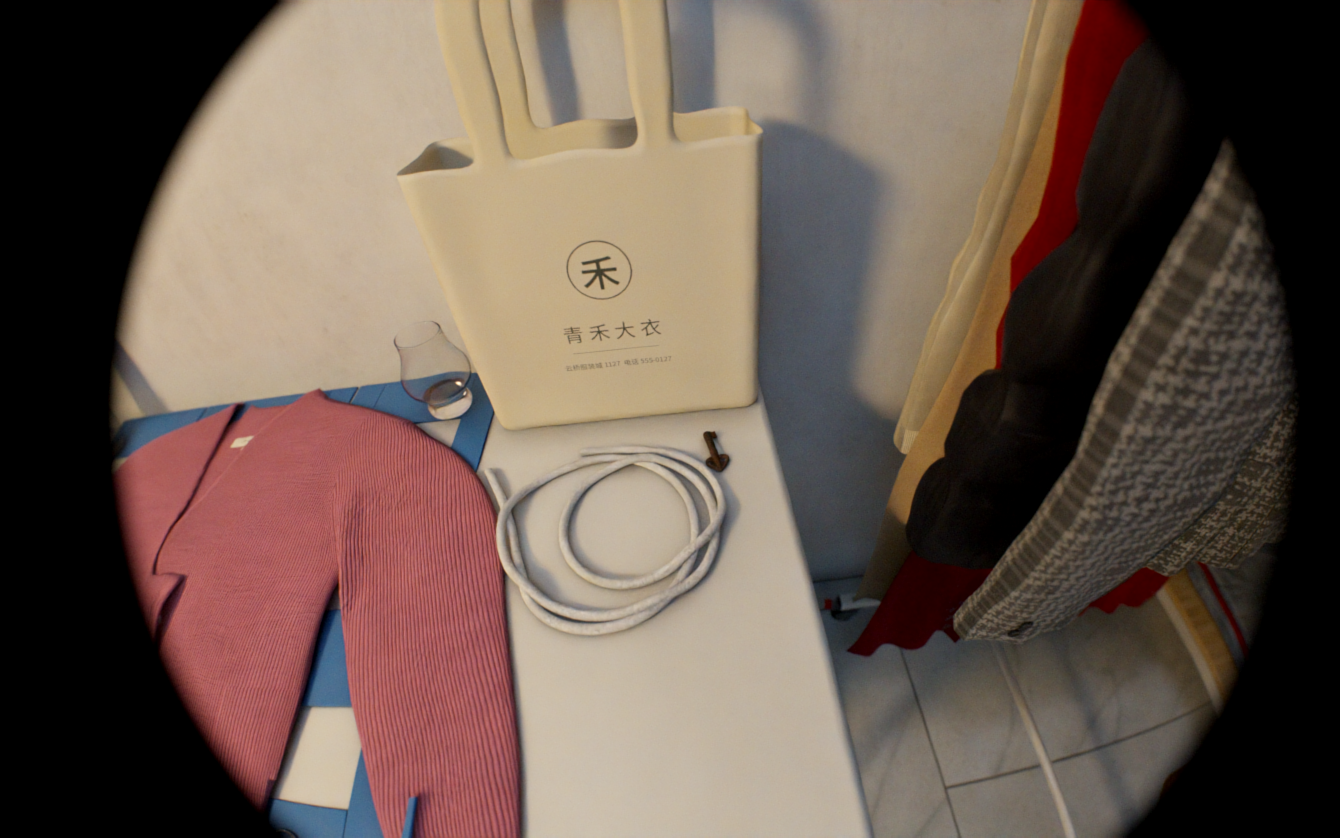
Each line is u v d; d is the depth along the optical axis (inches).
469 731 14.19
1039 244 13.05
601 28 18.16
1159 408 9.39
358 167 20.47
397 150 20.25
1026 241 13.38
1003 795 34.54
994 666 41.73
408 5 16.67
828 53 19.41
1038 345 11.65
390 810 12.40
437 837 12.08
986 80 20.35
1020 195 14.08
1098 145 9.32
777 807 12.83
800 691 15.03
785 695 14.97
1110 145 8.90
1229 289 7.58
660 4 13.31
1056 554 12.74
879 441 35.75
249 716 14.00
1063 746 36.42
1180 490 11.40
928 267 26.60
